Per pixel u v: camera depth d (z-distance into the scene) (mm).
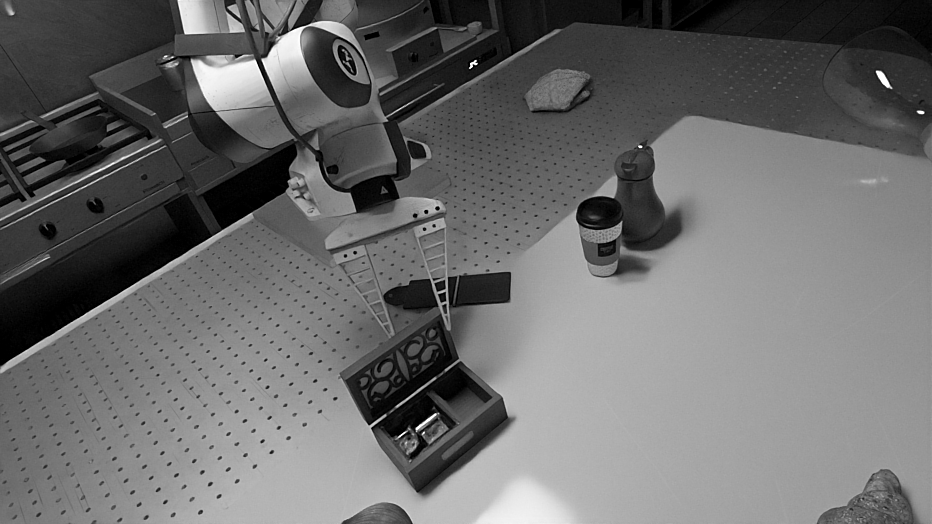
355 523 565
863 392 616
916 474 540
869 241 783
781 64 1233
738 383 657
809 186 899
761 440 599
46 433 830
